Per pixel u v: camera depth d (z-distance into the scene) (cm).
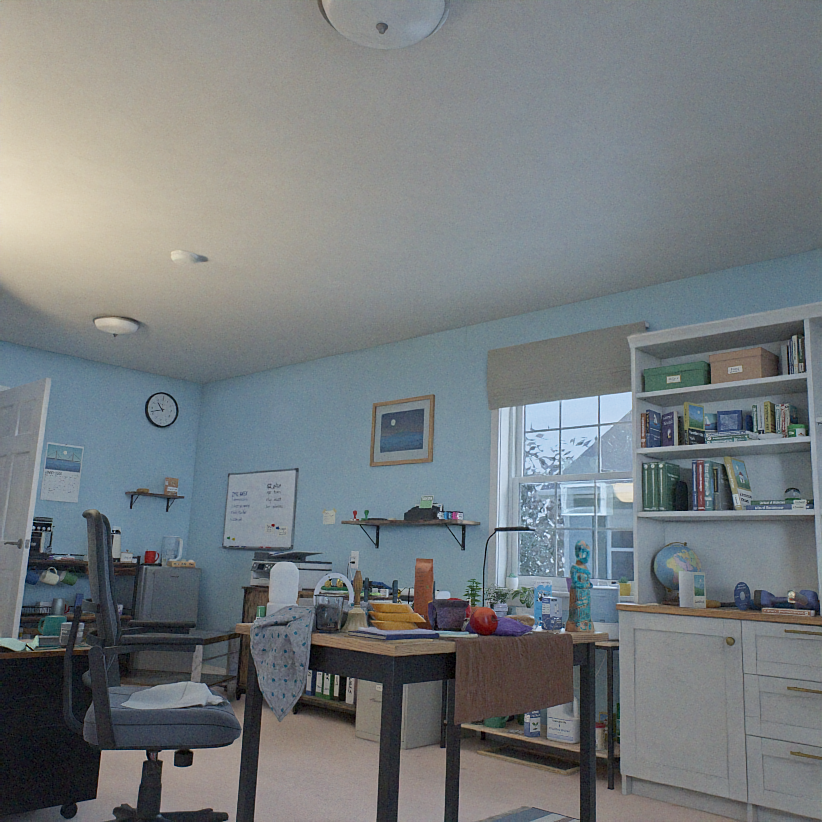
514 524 474.0
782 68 242.6
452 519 467.4
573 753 412.0
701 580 348.5
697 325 370.9
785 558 356.7
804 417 361.3
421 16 214.6
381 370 562.2
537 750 425.4
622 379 426.4
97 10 229.7
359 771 366.9
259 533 624.2
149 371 680.3
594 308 450.4
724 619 328.8
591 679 244.9
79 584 622.8
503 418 484.0
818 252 371.8
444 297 461.6
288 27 233.5
